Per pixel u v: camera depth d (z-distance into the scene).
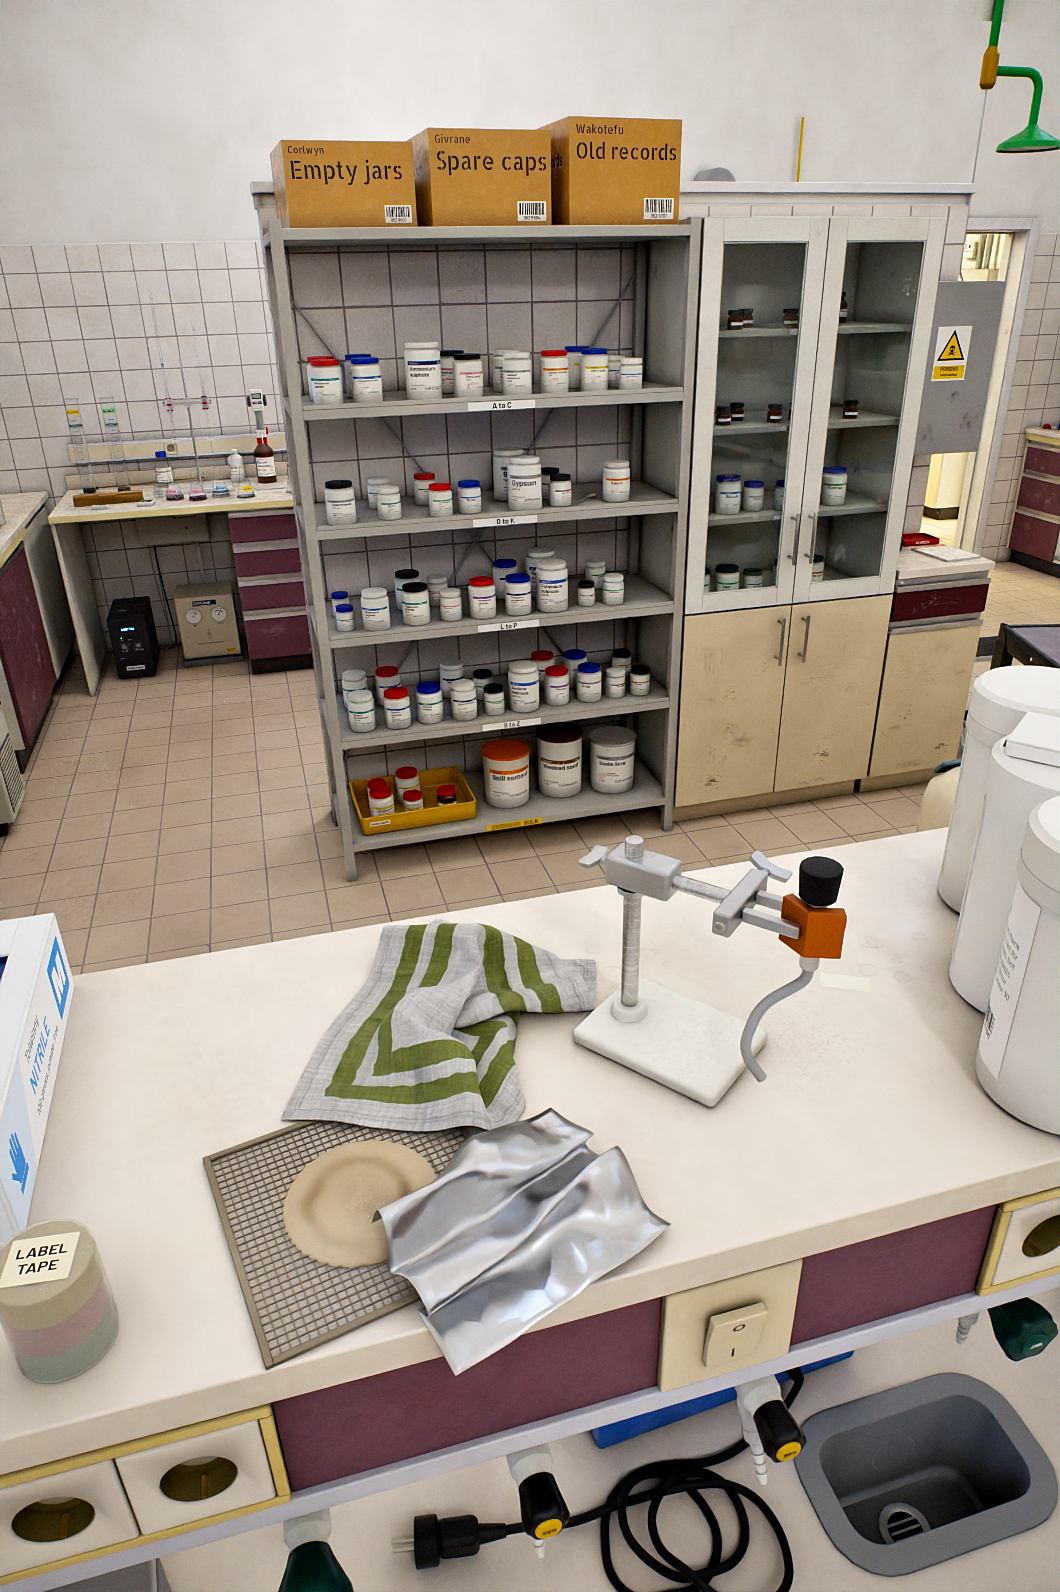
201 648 5.434
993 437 6.620
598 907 0.841
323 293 3.043
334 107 4.873
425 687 3.304
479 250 3.109
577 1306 0.529
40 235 4.778
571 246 3.174
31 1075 0.616
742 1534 0.819
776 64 5.315
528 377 2.941
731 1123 0.623
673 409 3.205
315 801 3.989
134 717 4.810
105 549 5.457
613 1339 0.576
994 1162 0.591
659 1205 0.569
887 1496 0.940
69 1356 0.477
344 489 2.932
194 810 3.941
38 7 4.415
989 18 3.808
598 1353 0.578
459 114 5.027
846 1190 0.576
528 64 5.013
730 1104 0.638
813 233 2.922
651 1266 0.534
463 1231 0.545
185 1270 0.537
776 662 3.528
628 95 5.192
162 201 4.851
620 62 5.117
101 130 4.667
